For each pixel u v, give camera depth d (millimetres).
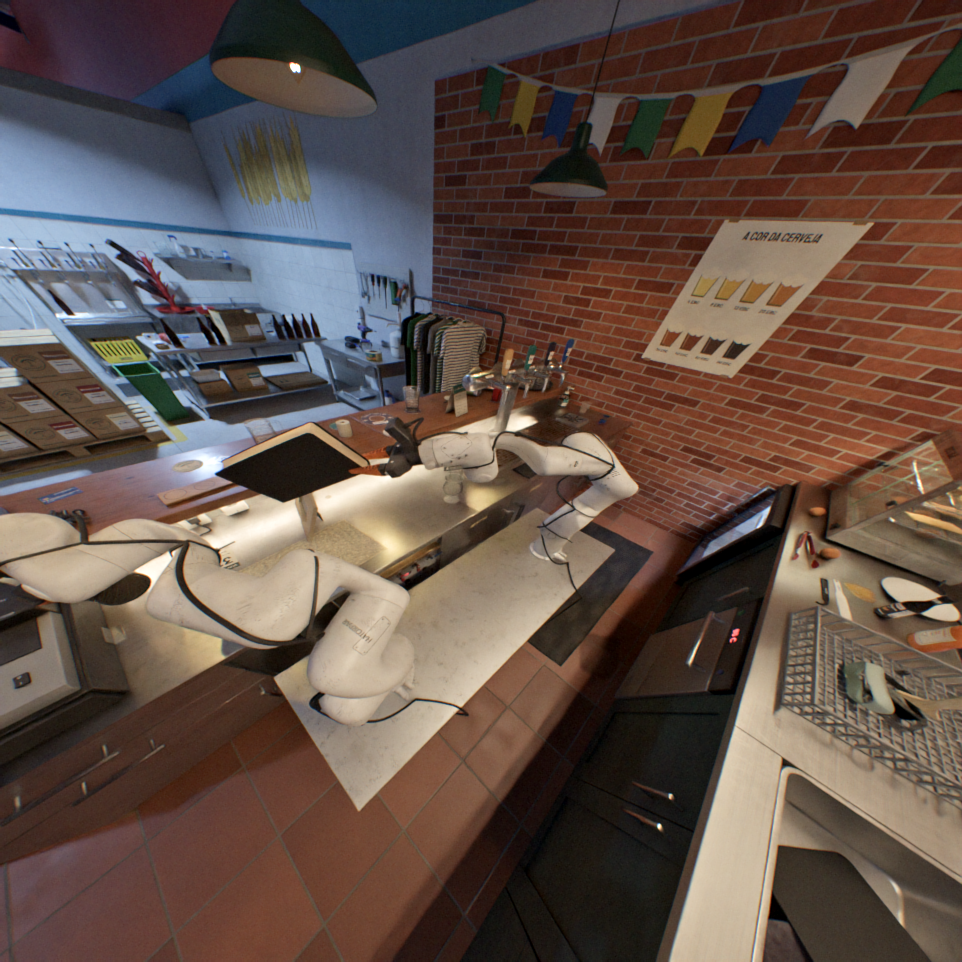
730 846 566
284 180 2821
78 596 348
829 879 637
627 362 1882
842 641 915
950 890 580
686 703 955
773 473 1739
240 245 4027
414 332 2353
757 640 901
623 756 1001
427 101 1742
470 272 2190
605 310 1792
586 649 1625
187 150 3346
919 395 1255
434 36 1557
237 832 1033
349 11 1725
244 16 490
